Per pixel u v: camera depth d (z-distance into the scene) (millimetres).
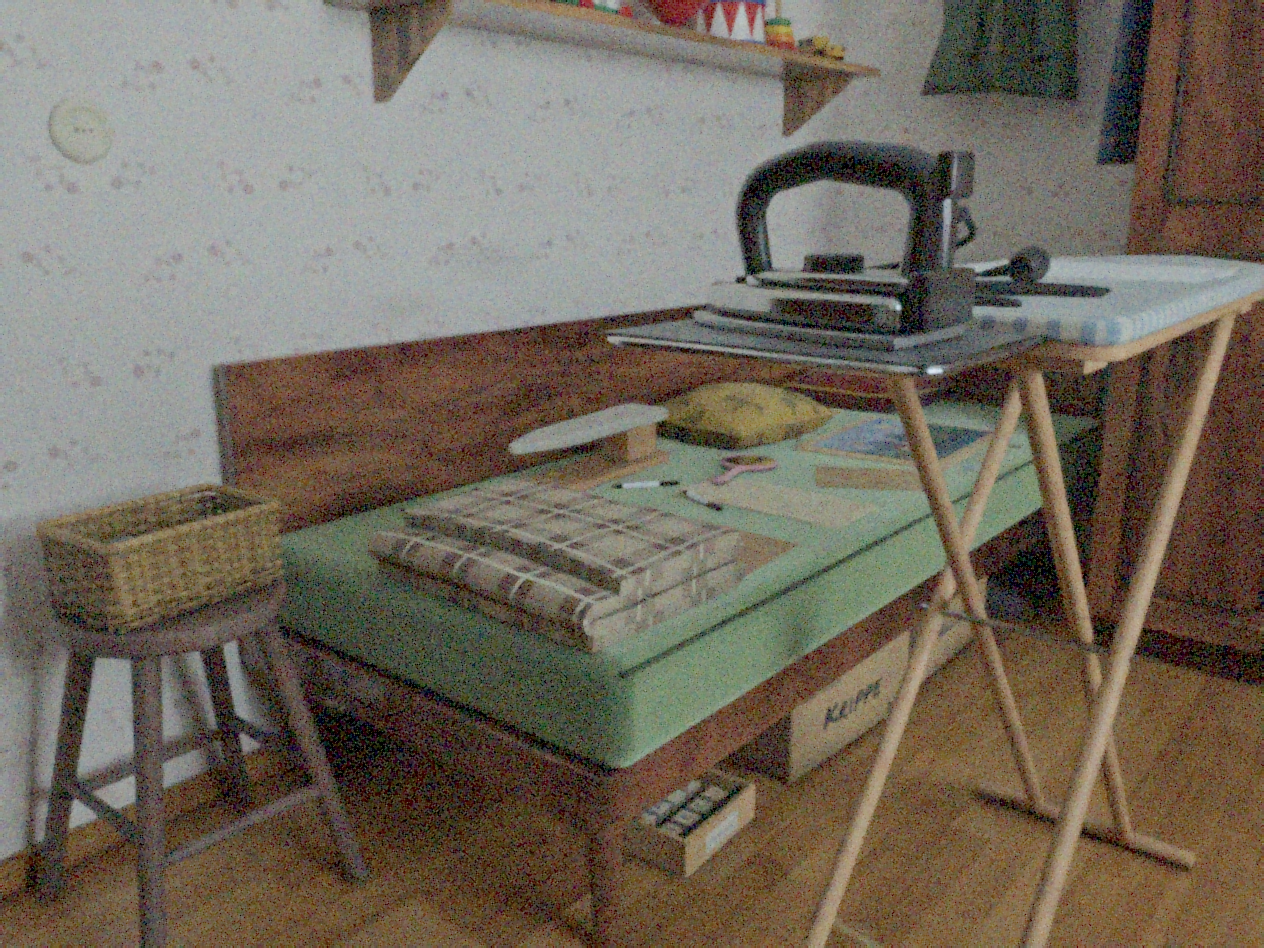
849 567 1610
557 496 1556
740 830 1665
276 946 1405
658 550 1343
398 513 1794
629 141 2296
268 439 1671
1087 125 2539
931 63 2656
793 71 2548
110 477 1536
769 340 732
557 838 1643
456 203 1952
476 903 1491
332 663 1566
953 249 695
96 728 1580
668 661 1272
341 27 1710
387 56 1737
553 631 1280
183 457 1618
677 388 2493
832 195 2996
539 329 2103
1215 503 2104
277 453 1688
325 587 1548
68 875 1552
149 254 1528
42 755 1524
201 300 1600
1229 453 2071
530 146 2073
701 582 1378
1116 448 2200
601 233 2274
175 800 1684
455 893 1513
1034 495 2241
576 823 1285
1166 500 1262
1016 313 783
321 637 1584
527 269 2120
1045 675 2209
